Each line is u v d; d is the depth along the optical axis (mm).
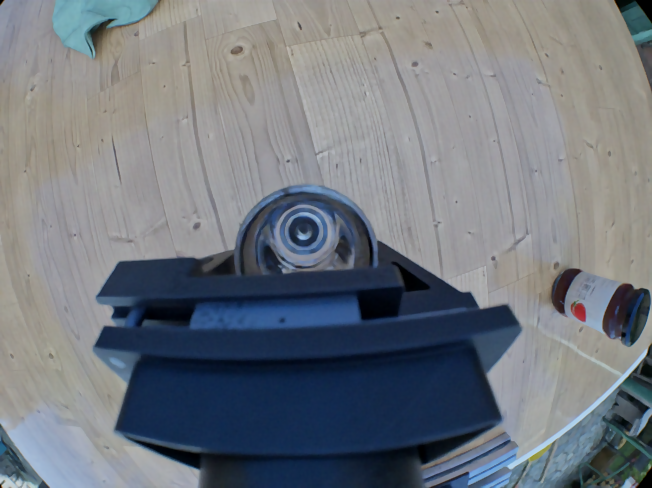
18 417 256
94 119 213
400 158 242
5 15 150
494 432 306
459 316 54
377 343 51
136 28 201
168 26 205
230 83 222
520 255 265
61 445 268
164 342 52
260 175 236
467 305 86
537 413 311
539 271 270
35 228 222
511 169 250
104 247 233
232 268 108
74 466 276
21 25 166
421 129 239
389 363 51
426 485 274
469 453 300
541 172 254
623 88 245
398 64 228
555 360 296
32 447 268
